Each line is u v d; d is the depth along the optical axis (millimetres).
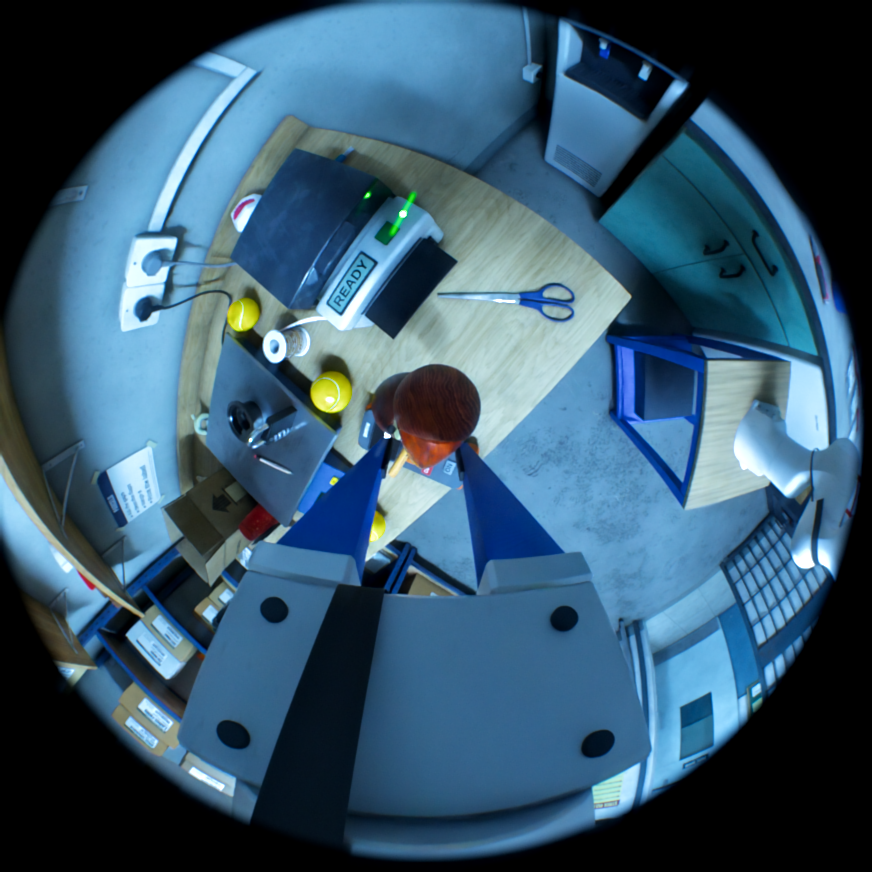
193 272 348
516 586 61
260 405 432
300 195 205
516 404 368
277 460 469
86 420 250
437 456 122
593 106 245
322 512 90
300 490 480
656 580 1344
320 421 406
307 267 237
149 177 113
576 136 439
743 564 875
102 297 181
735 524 989
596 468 1225
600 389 1089
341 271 272
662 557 1270
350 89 212
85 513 286
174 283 323
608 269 877
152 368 393
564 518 1378
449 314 348
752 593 627
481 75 280
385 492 491
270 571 61
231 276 414
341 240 220
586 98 227
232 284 421
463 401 102
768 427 251
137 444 444
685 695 802
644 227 531
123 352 291
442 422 101
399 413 108
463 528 1589
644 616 1500
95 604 303
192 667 653
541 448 1276
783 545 534
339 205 203
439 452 120
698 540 1139
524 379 352
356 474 116
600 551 1390
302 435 425
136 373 352
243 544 662
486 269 311
